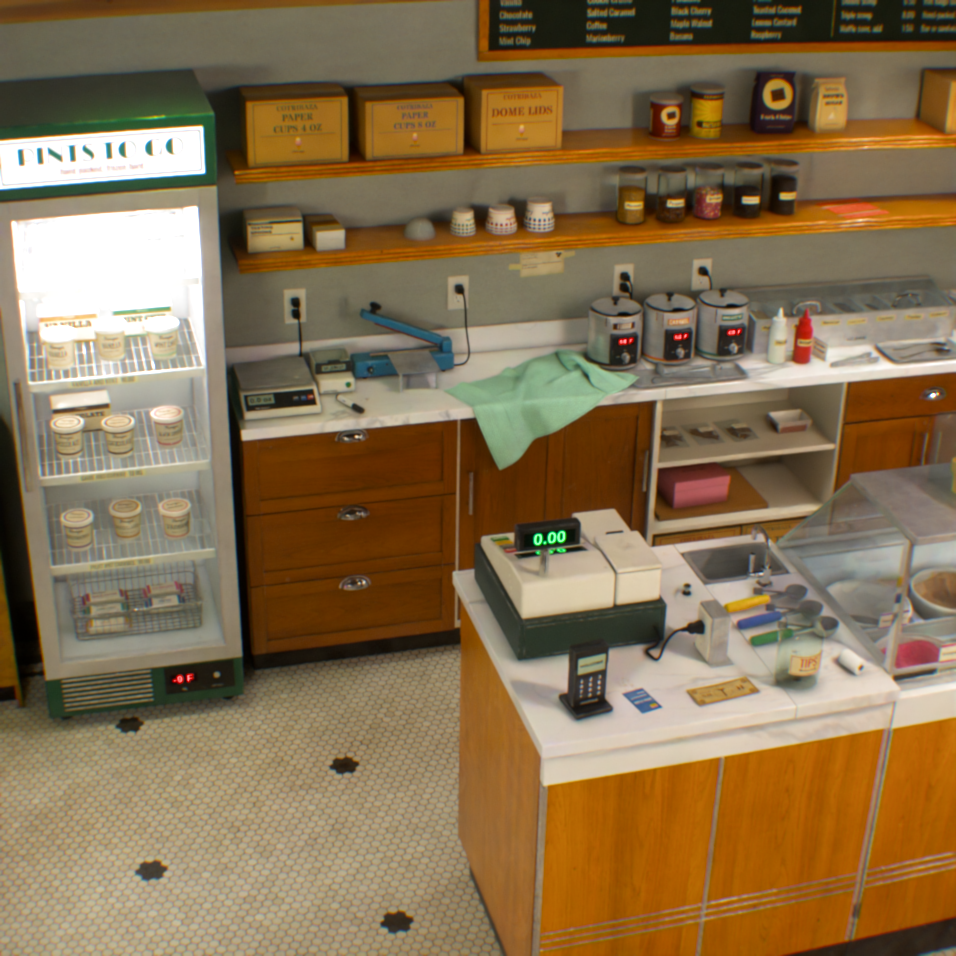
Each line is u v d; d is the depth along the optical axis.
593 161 4.921
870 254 5.620
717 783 3.613
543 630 3.673
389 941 4.148
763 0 5.077
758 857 3.758
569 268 5.337
